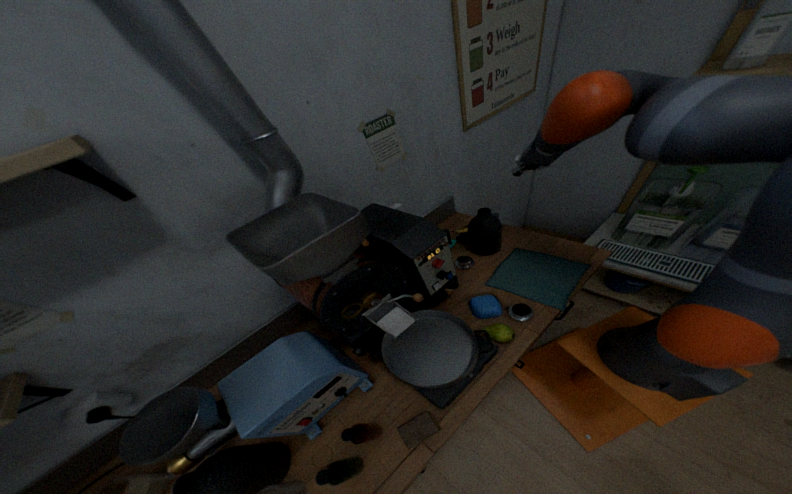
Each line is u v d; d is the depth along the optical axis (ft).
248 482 1.767
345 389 2.262
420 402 2.275
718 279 1.370
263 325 2.906
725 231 3.315
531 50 3.314
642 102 1.525
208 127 1.705
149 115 1.507
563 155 4.830
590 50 3.462
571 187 5.262
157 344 2.270
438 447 2.011
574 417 3.897
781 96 0.949
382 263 1.968
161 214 1.792
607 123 1.557
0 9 1.076
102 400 2.114
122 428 2.448
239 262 2.349
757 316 1.272
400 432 2.056
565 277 2.836
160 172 1.672
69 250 1.596
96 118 1.389
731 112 1.014
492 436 3.992
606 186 4.811
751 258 1.164
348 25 1.902
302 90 1.937
